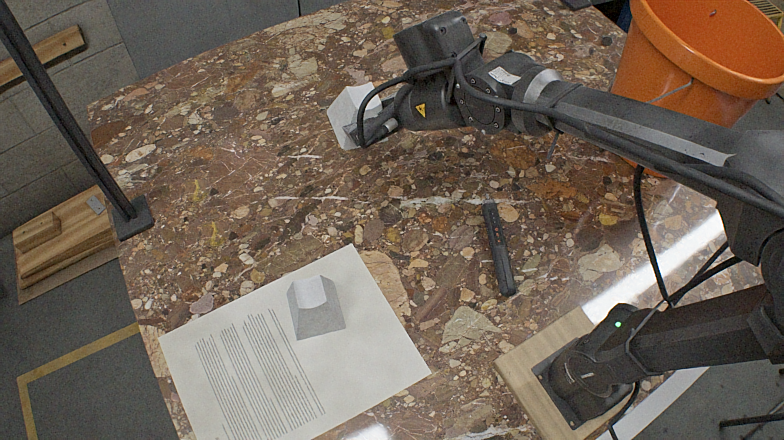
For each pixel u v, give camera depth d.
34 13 1.148
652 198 0.740
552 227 0.709
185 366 0.593
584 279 0.666
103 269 1.653
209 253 0.677
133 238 0.687
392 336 0.622
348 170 0.754
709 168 0.240
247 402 0.574
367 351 0.612
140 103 0.830
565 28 0.958
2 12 0.357
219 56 0.891
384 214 0.715
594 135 0.294
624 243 0.697
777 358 0.261
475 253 0.685
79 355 1.482
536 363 0.590
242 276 0.661
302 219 0.708
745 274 0.670
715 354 0.313
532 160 0.771
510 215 0.718
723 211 0.252
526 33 0.941
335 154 0.769
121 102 0.832
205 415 0.563
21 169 1.534
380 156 0.769
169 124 0.802
